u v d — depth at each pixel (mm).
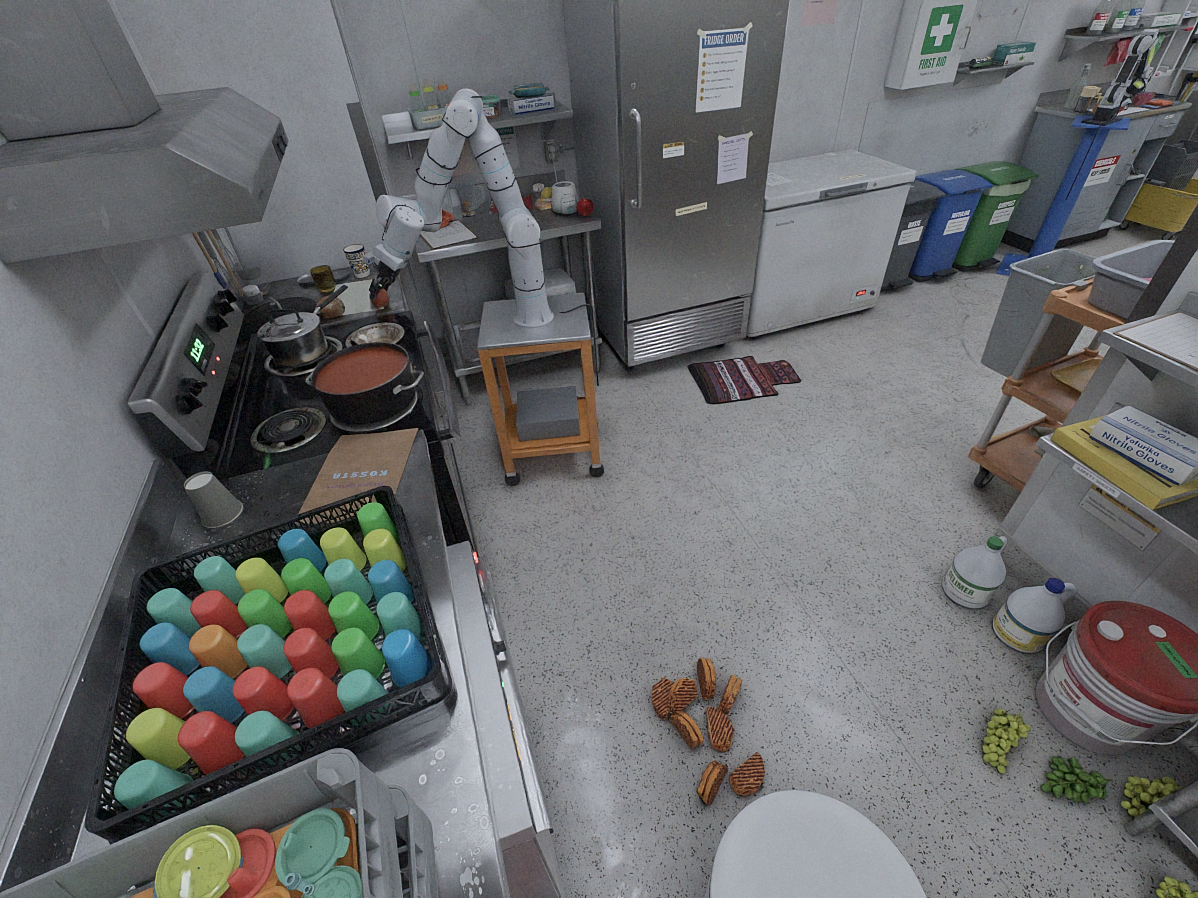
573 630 2062
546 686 1909
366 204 2350
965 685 1826
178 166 1029
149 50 1865
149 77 1902
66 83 1108
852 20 3130
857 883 911
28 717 835
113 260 1406
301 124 2116
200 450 1372
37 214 1005
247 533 1143
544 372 3372
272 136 1456
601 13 2240
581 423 2626
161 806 781
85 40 1081
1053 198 3923
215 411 1494
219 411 1547
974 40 3438
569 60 2733
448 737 914
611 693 1877
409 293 2631
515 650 2016
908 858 1494
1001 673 1848
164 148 1007
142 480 1276
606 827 1589
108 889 630
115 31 1203
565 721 1817
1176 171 4002
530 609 2140
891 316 3617
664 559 2278
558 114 2651
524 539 2403
